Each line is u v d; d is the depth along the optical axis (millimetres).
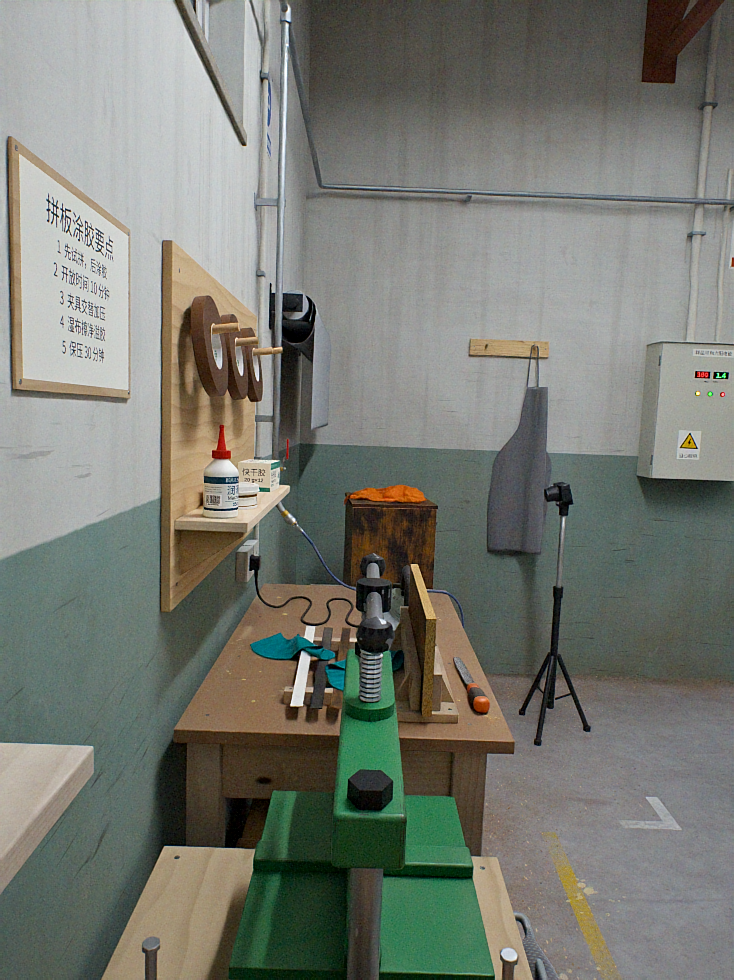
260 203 1948
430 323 3459
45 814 342
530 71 3329
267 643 1599
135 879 1096
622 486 3551
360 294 3443
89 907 906
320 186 3283
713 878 2066
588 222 3407
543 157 3373
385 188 3304
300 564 3593
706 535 3580
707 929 1854
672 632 3636
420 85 3335
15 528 676
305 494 3553
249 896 818
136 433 1021
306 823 969
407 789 1242
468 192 3308
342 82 3333
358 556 2762
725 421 3328
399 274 3433
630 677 3660
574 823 2324
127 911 1062
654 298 3447
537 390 3377
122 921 1041
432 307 3450
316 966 718
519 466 3497
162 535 1160
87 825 889
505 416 3511
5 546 659
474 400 3501
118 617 974
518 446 3479
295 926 773
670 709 3297
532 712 3203
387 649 677
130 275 971
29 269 674
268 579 2537
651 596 3615
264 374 2253
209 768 1216
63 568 789
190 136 1255
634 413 3510
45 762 382
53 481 755
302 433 3518
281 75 1907
